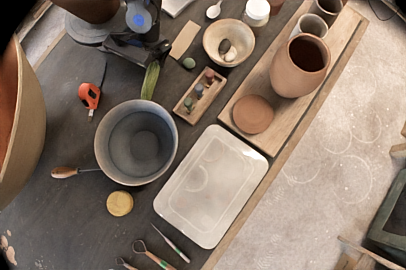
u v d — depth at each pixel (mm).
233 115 576
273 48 618
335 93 1427
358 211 1324
